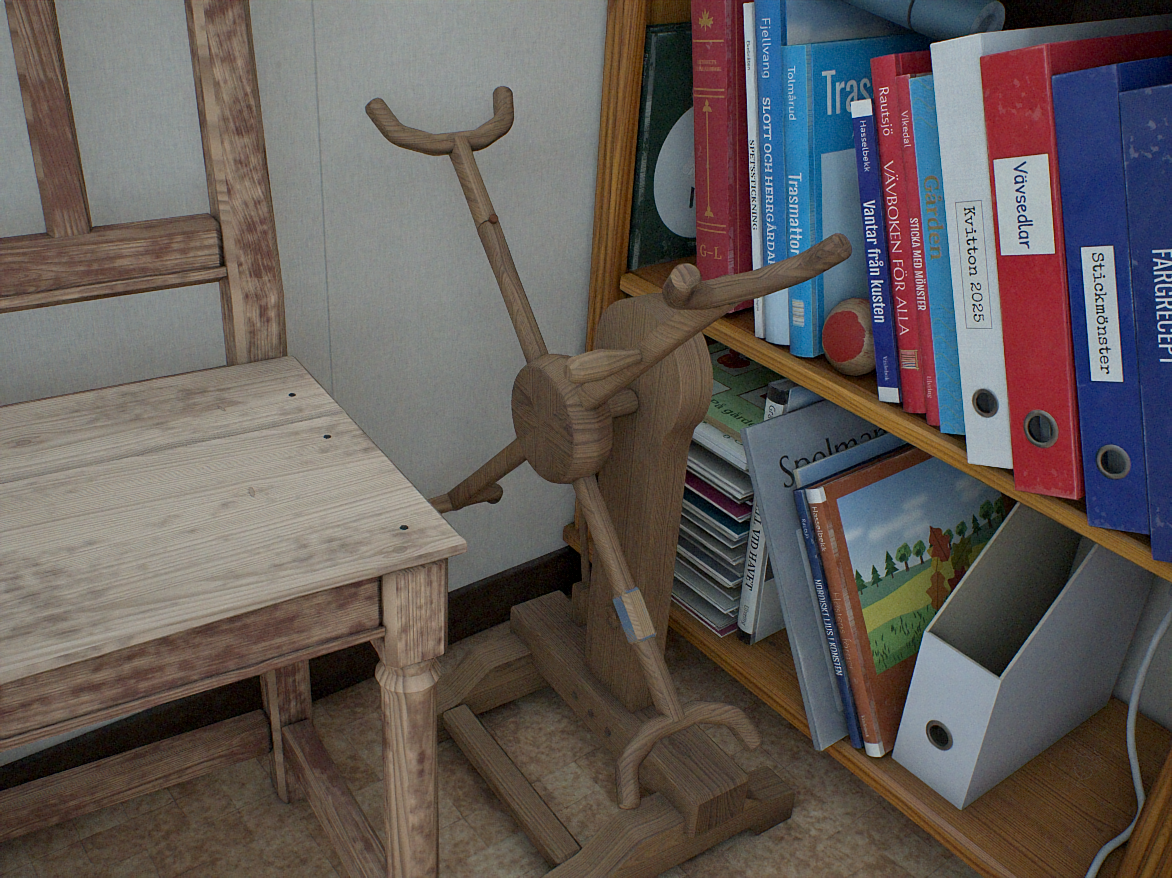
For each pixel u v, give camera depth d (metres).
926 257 0.917
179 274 0.856
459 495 1.155
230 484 0.750
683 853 1.082
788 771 1.225
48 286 0.815
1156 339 0.759
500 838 1.126
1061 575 1.157
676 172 1.209
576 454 0.923
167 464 0.767
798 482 1.087
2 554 0.671
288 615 0.688
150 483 0.745
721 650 1.224
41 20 0.760
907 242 0.930
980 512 1.185
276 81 0.965
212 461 0.773
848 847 1.140
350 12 0.979
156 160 0.931
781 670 1.196
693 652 1.387
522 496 1.359
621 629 1.112
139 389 0.855
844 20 1.023
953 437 0.947
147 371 1.004
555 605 1.276
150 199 0.942
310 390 0.869
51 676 0.625
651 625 0.930
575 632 1.238
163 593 0.648
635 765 0.889
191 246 0.854
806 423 1.103
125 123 0.904
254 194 0.861
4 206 0.875
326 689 1.278
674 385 0.947
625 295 1.276
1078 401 0.817
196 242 0.855
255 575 0.667
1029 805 1.051
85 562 0.669
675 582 1.299
